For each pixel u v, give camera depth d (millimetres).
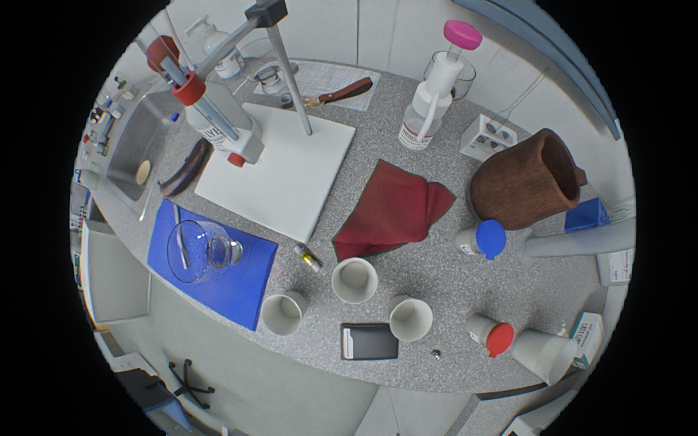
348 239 288
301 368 1076
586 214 242
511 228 242
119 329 1031
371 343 275
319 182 305
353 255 306
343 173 331
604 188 322
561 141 157
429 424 379
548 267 296
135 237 314
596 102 121
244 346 1097
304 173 308
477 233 237
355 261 283
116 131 391
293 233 292
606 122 127
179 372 1019
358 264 302
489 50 250
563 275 291
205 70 91
